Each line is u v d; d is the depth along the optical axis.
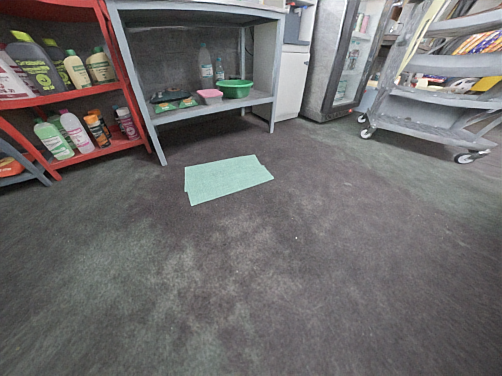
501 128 1.334
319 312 0.350
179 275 0.430
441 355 0.282
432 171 0.790
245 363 0.278
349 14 0.799
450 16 2.960
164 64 0.988
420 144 1.055
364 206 0.621
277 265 0.455
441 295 0.352
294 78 1.130
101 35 0.733
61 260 0.432
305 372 0.265
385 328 0.310
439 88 2.201
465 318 0.322
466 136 0.863
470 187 0.675
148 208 0.628
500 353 0.294
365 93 1.502
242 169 0.832
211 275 0.434
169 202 0.656
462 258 0.421
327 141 1.076
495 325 0.320
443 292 0.357
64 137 0.790
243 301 0.380
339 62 0.968
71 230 0.523
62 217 0.567
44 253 0.446
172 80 1.069
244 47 1.125
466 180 0.719
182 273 0.435
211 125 1.303
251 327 0.333
